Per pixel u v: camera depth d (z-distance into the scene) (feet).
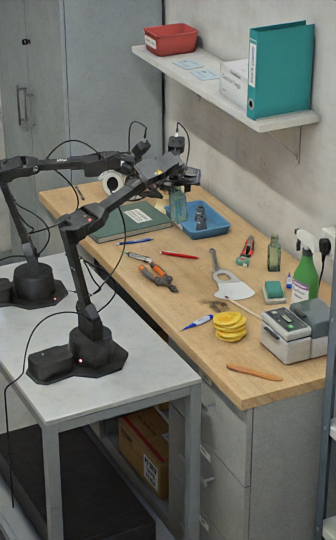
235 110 12.042
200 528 12.040
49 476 10.428
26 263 12.284
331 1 11.336
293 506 11.221
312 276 11.499
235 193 13.983
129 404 10.518
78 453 12.901
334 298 9.810
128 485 12.932
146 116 15.239
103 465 12.703
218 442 11.172
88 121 14.901
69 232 10.280
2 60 16.626
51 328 11.604
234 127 13.671
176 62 13.509
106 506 12.078
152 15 14.680
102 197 14.401
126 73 14.855
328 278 12.407
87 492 12.286
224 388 10.636
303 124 11.859
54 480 10.474
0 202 18.807
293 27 11.504
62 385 10.669
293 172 12.633
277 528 11.251
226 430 10.945
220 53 13.625
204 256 12.927
